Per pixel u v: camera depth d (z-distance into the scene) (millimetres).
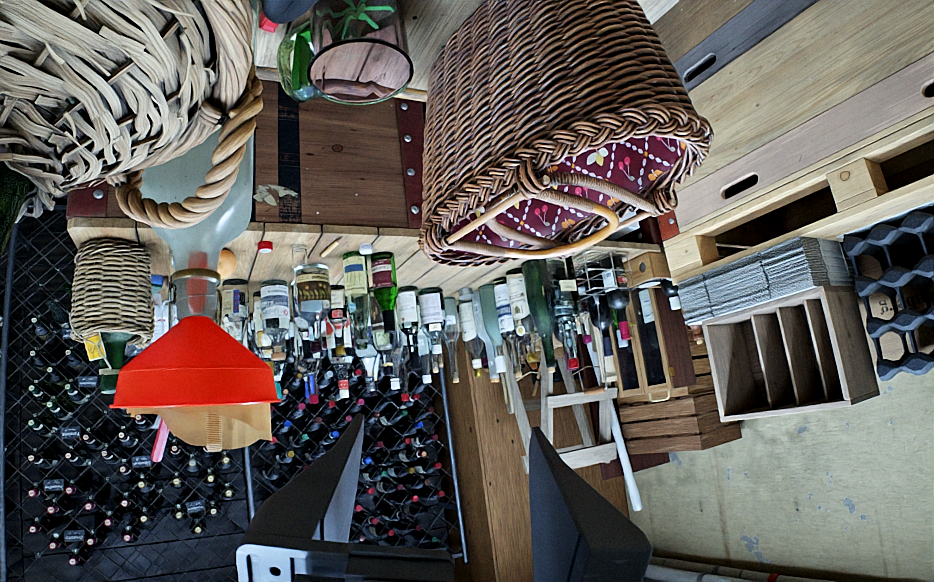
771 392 1354
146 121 213
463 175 512
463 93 528
